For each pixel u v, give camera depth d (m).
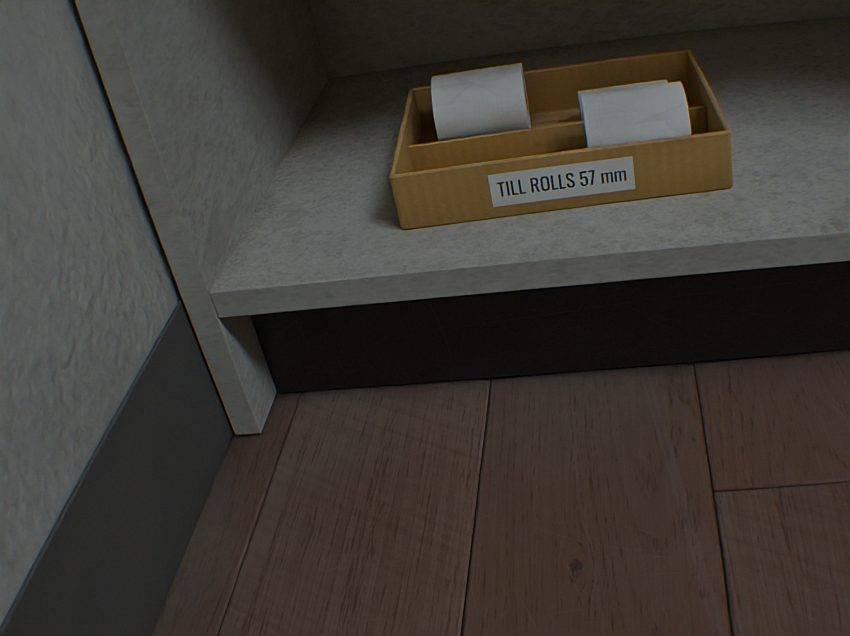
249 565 0.508
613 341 0.571
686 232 0.493
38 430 0.405
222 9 0.586
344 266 0.532
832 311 0.538
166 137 0.500
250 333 0.594
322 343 0.600
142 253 0.512
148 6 0.488
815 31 0.694
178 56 0.520
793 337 0.552
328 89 0.779
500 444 0.550
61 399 0.425
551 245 0.508
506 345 0.583
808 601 0.418
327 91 0.776
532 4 0.744
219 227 0.560
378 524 0.516
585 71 0.624
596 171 0.521
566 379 0.586
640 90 0.522
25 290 0.404
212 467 0.569
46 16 0.431
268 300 0.536
